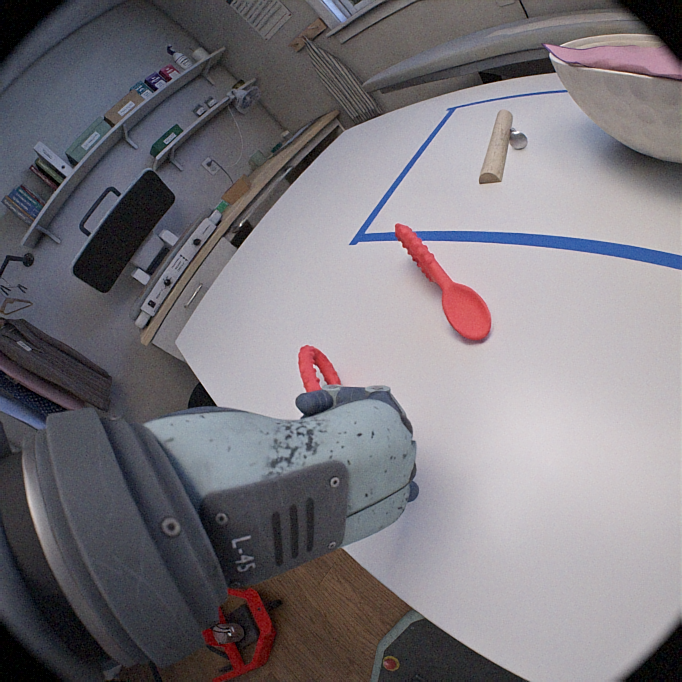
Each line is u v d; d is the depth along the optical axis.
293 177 1.866
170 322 1.122
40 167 0.741
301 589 0.899
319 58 1.031
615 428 0.111
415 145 0.434
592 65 0.098
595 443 0.116
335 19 0.811
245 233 1.754
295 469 0.067
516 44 0.329
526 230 0.214
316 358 0.246
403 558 0.148
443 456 0.171
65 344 1.114
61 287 1.103
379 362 0.244
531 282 0.190
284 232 0.553
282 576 0.977
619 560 0.074
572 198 0.195
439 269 0.208
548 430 0.138
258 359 0.362
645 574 0.059
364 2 0.721
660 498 0.075
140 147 1.189
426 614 0.118
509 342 0.181
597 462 0.110
